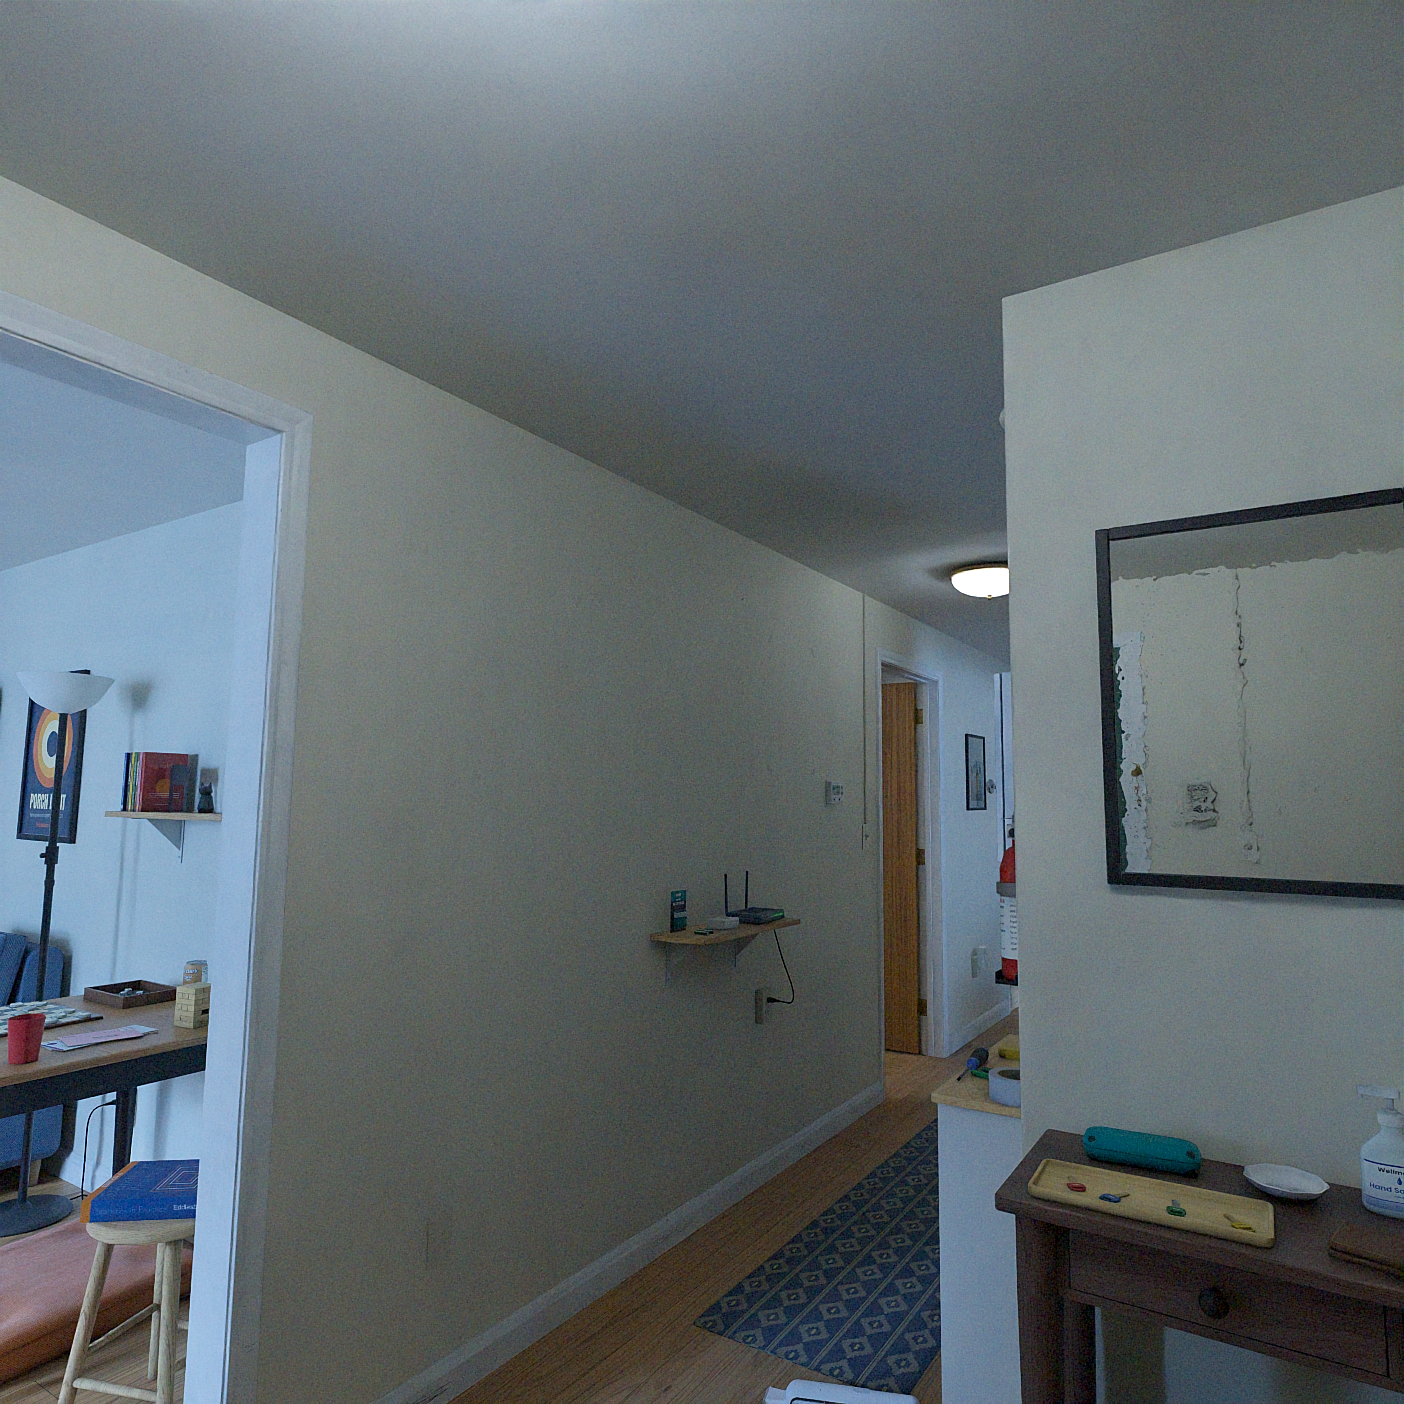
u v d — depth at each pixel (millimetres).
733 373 2130
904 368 2095
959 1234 1928
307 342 1929
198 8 1159
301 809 1866
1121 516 1643
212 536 3163
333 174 1465
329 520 1953
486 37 1198
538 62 1238
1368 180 1452
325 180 1480
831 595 4055
